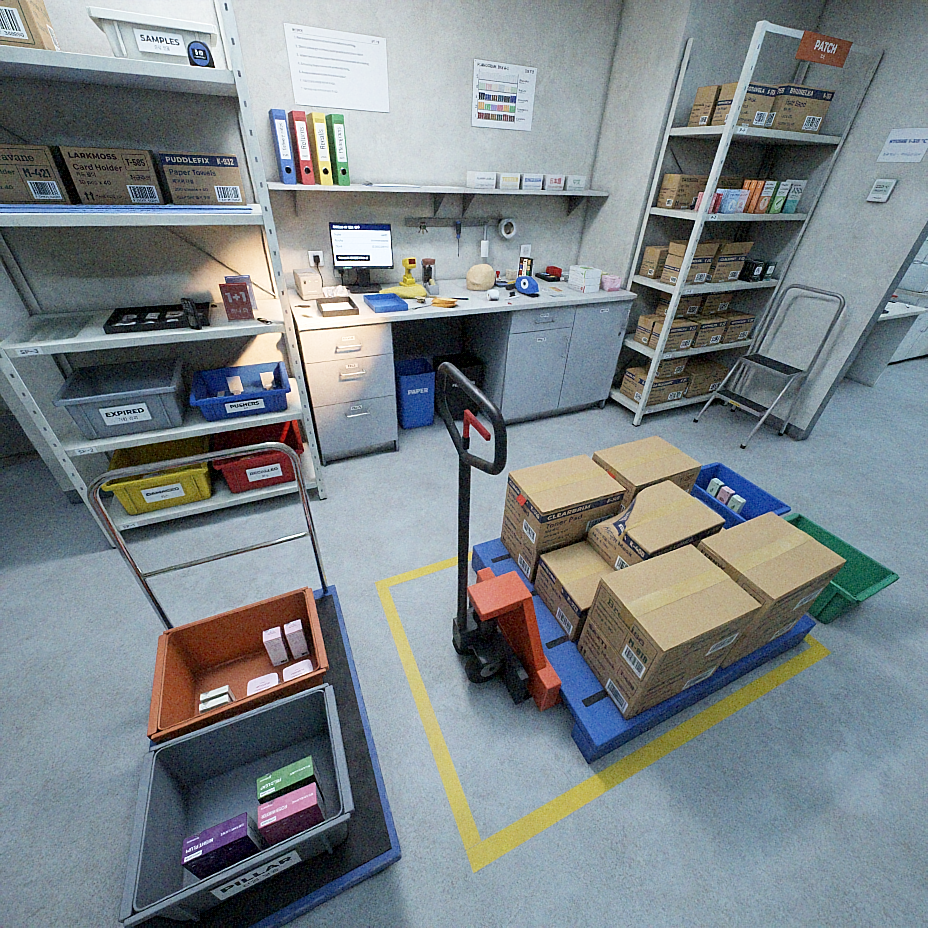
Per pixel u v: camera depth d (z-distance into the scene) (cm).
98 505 115.3
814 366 294.1
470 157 266.2
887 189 241.3
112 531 120.4
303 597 143.4
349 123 232.7
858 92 245.6
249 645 144.0
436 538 217.9
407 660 164.1
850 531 234.5
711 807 129.8
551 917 109.5
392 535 218.4
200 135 172.1
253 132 144.8
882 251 250.3
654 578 133.4
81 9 143.9
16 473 247.3
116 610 176.9
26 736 138.2
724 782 135.3
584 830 124.1
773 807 130.5
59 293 180.3
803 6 245.8
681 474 182.6
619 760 139.2
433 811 126.4
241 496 219.0
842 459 294.7
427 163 258.3
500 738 143.2
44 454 210.0
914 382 414.2
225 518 223.7
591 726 134.4
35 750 135.1
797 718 152.2
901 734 149.2
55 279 177.4
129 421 180.8
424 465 269.6
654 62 244.8
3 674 153.9
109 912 107.2
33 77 143.0
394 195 260.3
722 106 225.6
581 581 156.3
